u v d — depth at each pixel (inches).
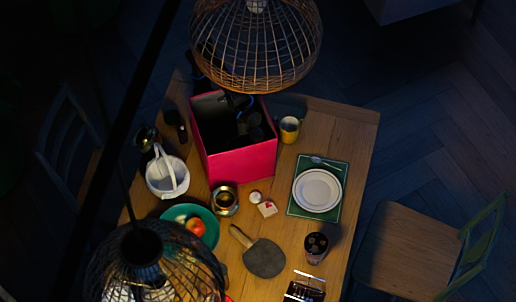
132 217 65.42
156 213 127.35
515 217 169.01
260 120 120.87
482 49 185.07
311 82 175.71
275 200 130.75
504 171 172.99
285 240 128.29
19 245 153.32
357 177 134.16
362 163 135.29
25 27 172.94
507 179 172.32
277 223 129.24
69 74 169.44
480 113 178.00
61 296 37.78
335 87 175.95
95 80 48.52
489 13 189.66
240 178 129.32
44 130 124.20
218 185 128.83
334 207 131.30
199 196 129.39
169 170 119.78
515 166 173.83
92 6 167.16
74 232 39.07
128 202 63.09
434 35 184.90
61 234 155.30
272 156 126.53
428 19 186.55
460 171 171.62
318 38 101.50
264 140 132.01
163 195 124.23
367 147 136.60
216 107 128.28
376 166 169.57
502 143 175.68
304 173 132.21
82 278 152.45
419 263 142.45
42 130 123.52
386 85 177.78
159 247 71.35
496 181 171.78
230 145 133.10
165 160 119.26
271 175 132.14
